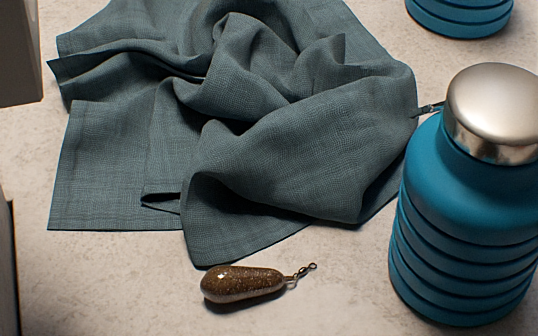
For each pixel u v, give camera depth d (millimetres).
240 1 535
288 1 530
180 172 480
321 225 464
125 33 534
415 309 425
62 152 480
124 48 517
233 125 498
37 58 302
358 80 469
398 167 483
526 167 354
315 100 454
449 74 544
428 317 422
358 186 450
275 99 476
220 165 440
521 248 376
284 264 447
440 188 370
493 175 356
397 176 478
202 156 443
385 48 560
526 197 364
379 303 432
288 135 448
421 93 532
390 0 594
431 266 398
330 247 455
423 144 386
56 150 498
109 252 451
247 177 446
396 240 420
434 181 372
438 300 409
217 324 423
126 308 428
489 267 382
